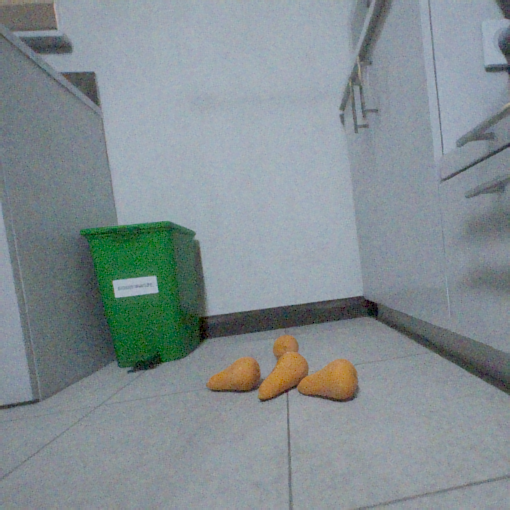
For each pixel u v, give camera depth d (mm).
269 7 1175
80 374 842
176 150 1151
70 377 804
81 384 799
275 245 1210
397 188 761
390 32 690
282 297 1220
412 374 609
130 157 1131
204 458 409
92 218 980
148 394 669
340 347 859
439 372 603
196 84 1151
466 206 493
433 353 717
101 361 939
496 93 581
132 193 1137
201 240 1174
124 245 872
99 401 663
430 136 575
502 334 445
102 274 871
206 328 1184
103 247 865
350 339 933
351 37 1105
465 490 304
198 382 708
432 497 300
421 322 833
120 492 363
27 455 475
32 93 793
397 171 748
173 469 394
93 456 448
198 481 365
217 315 1187
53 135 850
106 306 882
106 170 1097
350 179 1238
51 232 798
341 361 532
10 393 681
